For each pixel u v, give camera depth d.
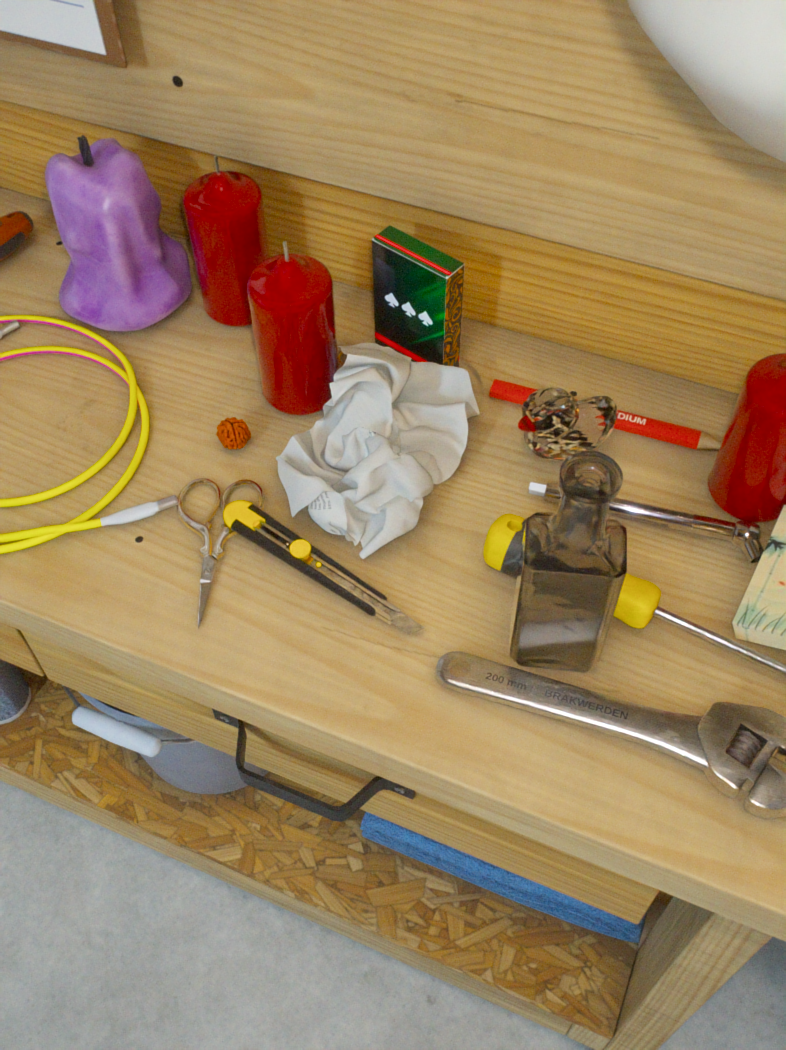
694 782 0.539
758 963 1.202
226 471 0.668
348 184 0.677
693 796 0.534
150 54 0.662
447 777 0.543
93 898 1.256
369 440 0.624
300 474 0.620
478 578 0.617
